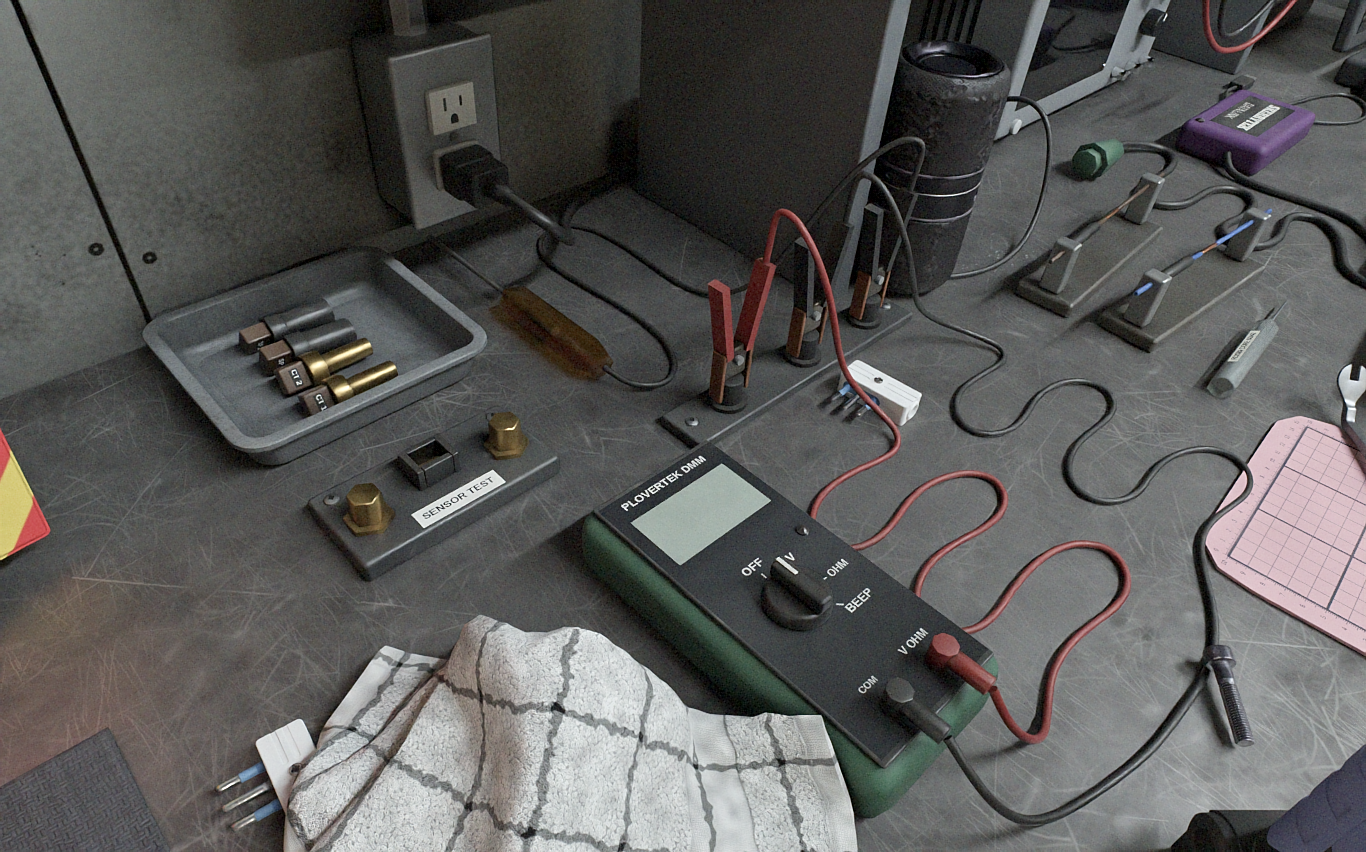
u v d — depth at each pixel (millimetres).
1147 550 494
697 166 687
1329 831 296
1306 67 1076
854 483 519
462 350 540
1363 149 909
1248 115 878
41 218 499
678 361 593
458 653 354
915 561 479
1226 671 424
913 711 353
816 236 631
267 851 352
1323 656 449
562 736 315
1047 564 483
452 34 572
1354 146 913
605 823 320
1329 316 678
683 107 670
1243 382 611
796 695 373
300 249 620
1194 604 469
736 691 395
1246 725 406
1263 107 896
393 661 398
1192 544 500
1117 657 442
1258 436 571
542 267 665
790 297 655
